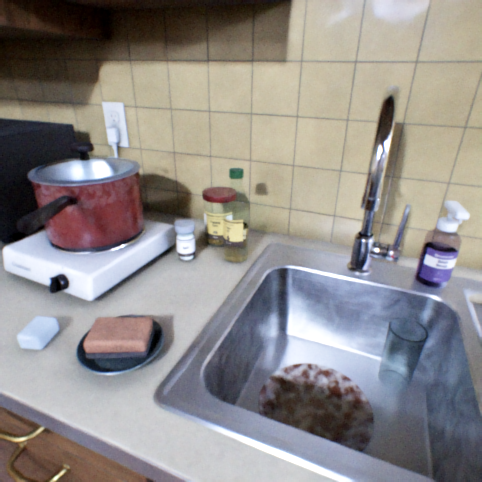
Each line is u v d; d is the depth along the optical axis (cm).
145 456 37.3
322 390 65.2
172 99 84.5
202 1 68.7
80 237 63.2
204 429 40.2
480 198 68.2
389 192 74.3
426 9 59.6
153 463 36.9
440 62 61.8
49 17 68.7
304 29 67.6
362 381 67.9
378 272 72.0
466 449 44.1
